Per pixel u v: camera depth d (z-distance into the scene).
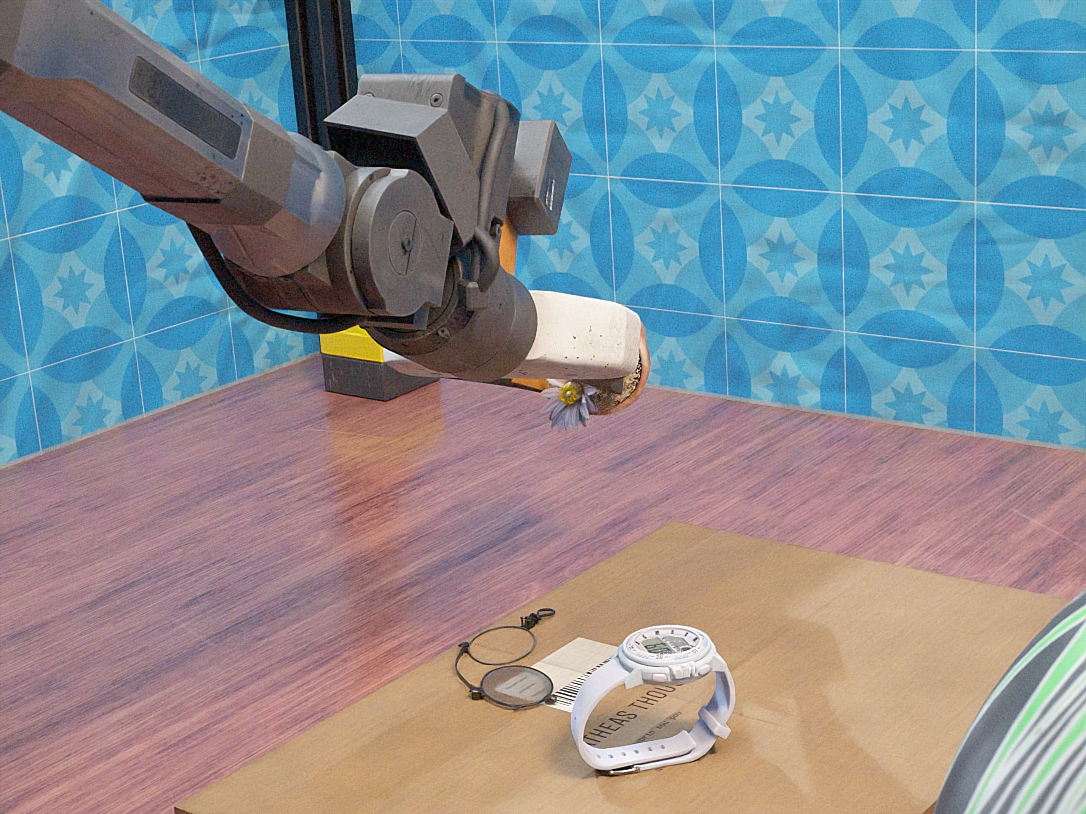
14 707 0.993
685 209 1.412
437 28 1.512
